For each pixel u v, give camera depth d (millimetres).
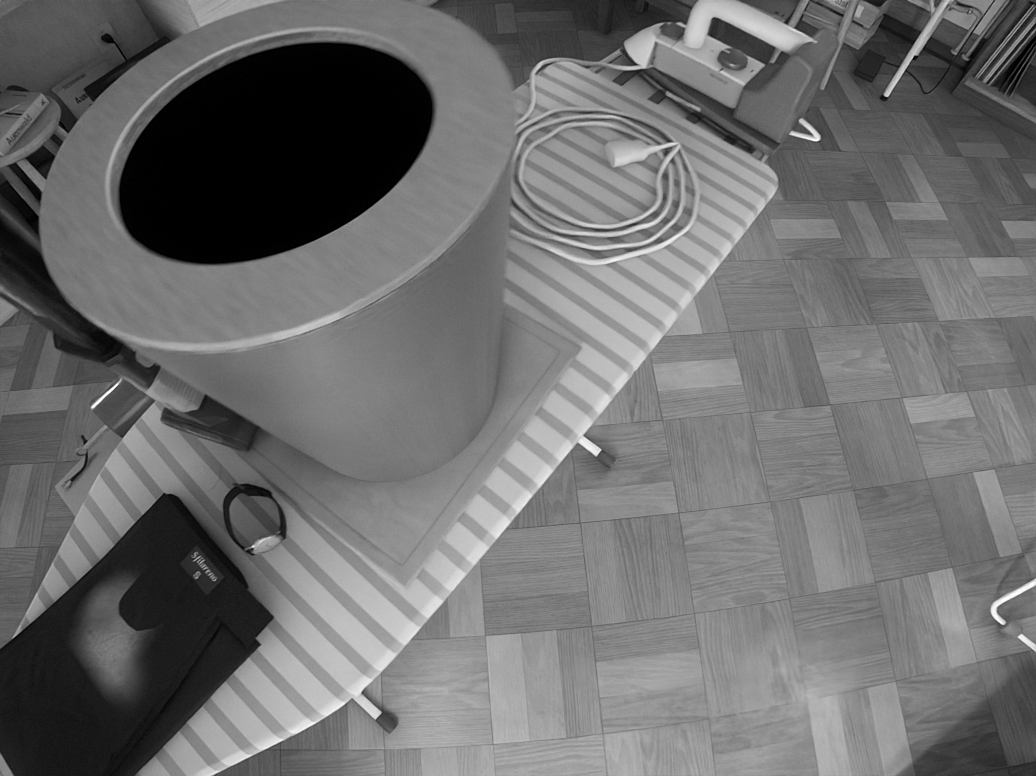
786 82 584
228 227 400
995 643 1223
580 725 1180
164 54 282
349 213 470
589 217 613
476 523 480
